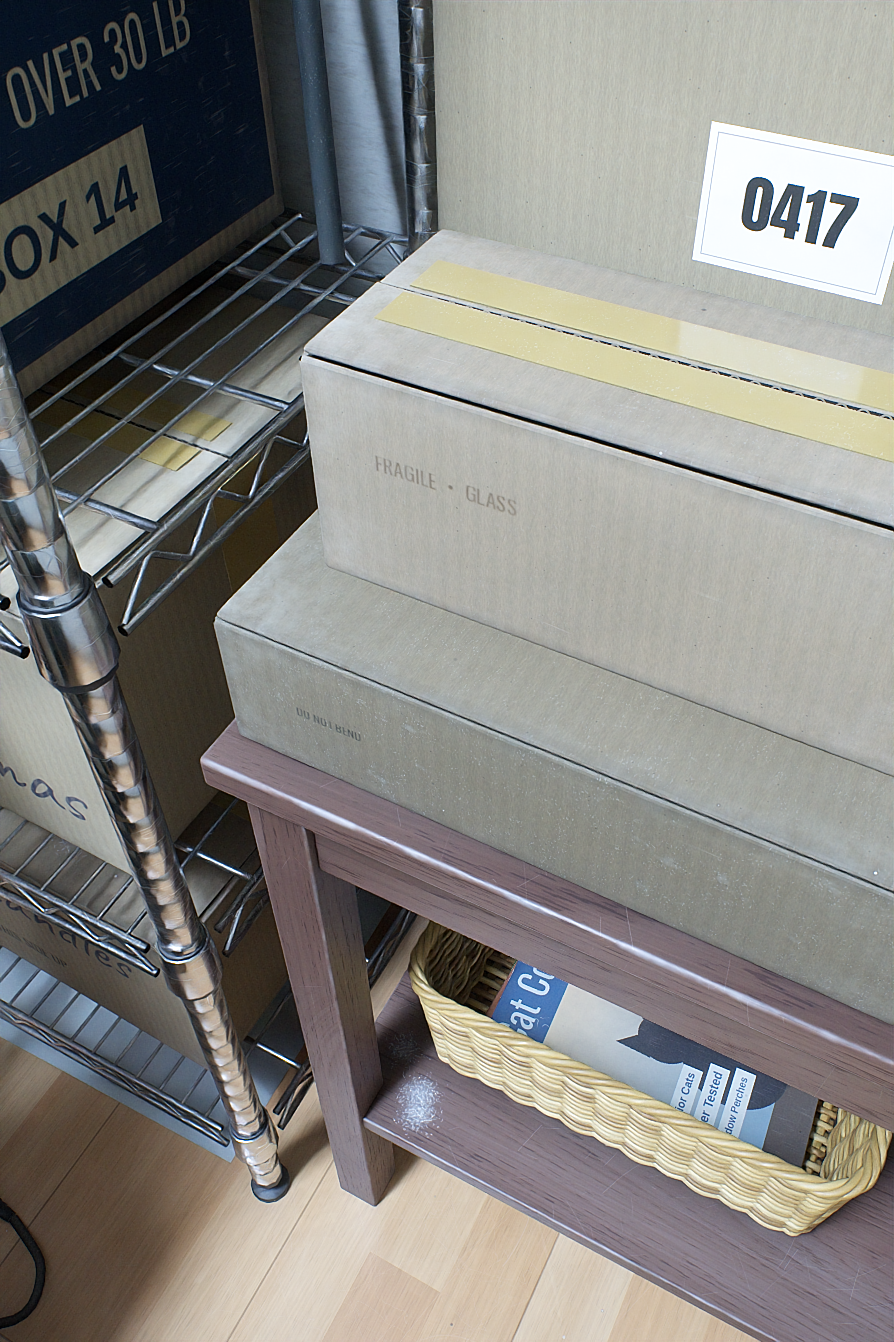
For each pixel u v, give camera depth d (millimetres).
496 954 912
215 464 630
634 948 468
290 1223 946
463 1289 910
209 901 792
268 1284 915
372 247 745
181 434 649
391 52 650
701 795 417
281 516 698
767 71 413
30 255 541
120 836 586
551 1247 930
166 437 648
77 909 693
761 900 430
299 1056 1045
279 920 650
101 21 531
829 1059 450
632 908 478
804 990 454
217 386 579
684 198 459
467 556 456
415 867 508
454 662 465
